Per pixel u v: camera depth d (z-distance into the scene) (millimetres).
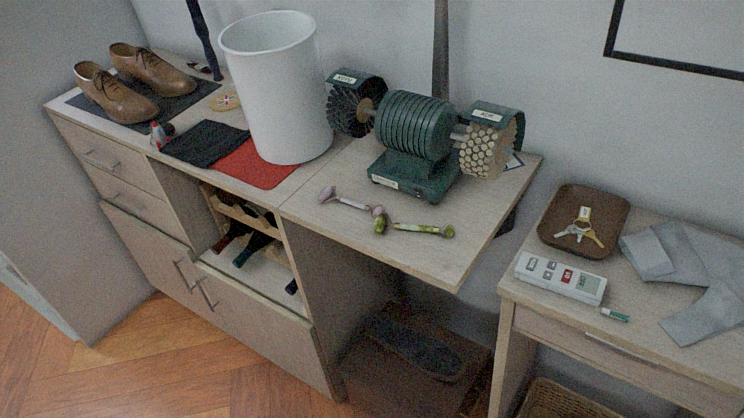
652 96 866
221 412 1659
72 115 1401
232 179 1118
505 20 931
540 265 905
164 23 1569
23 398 1771
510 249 1312
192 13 1324
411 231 948
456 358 1349
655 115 883
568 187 1052
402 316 1548
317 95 1057
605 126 949
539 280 887
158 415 1674
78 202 1672
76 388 1779
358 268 1425
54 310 1758
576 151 1018
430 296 1679
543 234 981
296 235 1122
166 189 1347
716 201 917
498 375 1147
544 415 1542
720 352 778
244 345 1838
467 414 1487
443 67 1024
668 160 921
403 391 1372
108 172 1506
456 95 1102
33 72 1436
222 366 1784
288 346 1498
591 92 923
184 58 1596
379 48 1142
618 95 898
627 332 818
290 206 1033
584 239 964
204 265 1515
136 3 1588
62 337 1946
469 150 868
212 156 1177
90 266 1786
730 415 815
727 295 823
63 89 1517
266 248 1485
